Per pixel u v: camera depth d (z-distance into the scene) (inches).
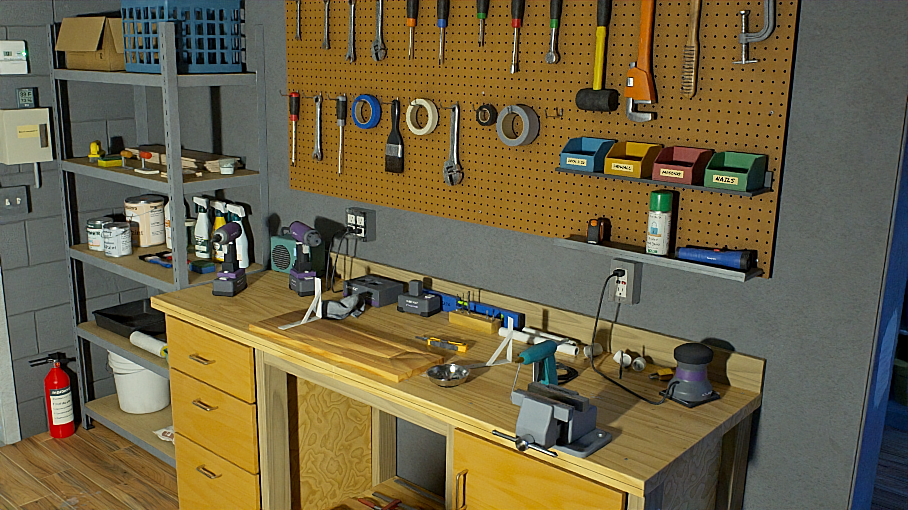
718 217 83.69
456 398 81.98
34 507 126.77
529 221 98.90
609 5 86.65
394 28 107.46
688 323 88.95
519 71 96.16
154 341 135.11
